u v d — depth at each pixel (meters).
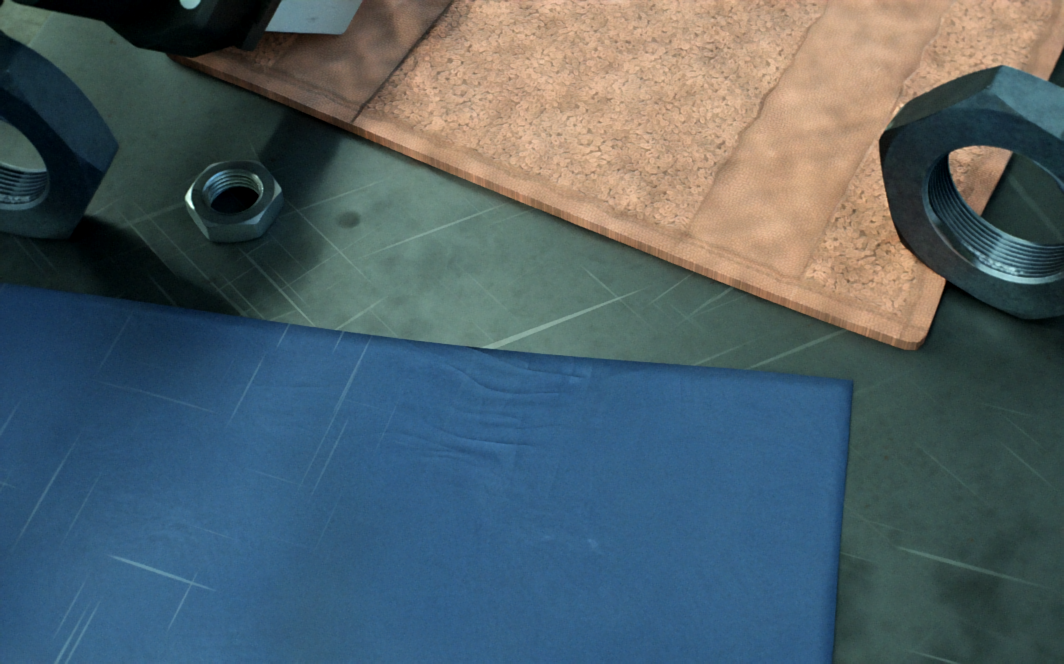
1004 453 0.420
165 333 0.446
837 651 0.389
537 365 0.438
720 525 0.409
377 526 0.410
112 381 0.437
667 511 0.411
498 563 0.403
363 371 0.438
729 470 0.418
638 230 0.461
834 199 0.466
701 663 0.387
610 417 0.428
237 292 0.455
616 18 0.511
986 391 0.432
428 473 0.419
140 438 0.426
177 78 0.504
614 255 0.460
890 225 0.460
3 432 0.428
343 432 0.426
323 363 0.439
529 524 0.410
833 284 0.448
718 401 0.430
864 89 0.492
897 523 0.409
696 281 0.455
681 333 0.444
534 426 0.427
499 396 0.432
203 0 0.421
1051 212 0.468
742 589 0.398
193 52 0.445
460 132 0.483
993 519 0.409
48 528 0.411
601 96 0.491
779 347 0.441
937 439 0.423
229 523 0.411
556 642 0.391
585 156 0.477
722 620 0.393
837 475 0.417
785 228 0.460
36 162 0.485
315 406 0.431
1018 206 0.469
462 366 0.438
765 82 0.494
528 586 0.400
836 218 0.462
